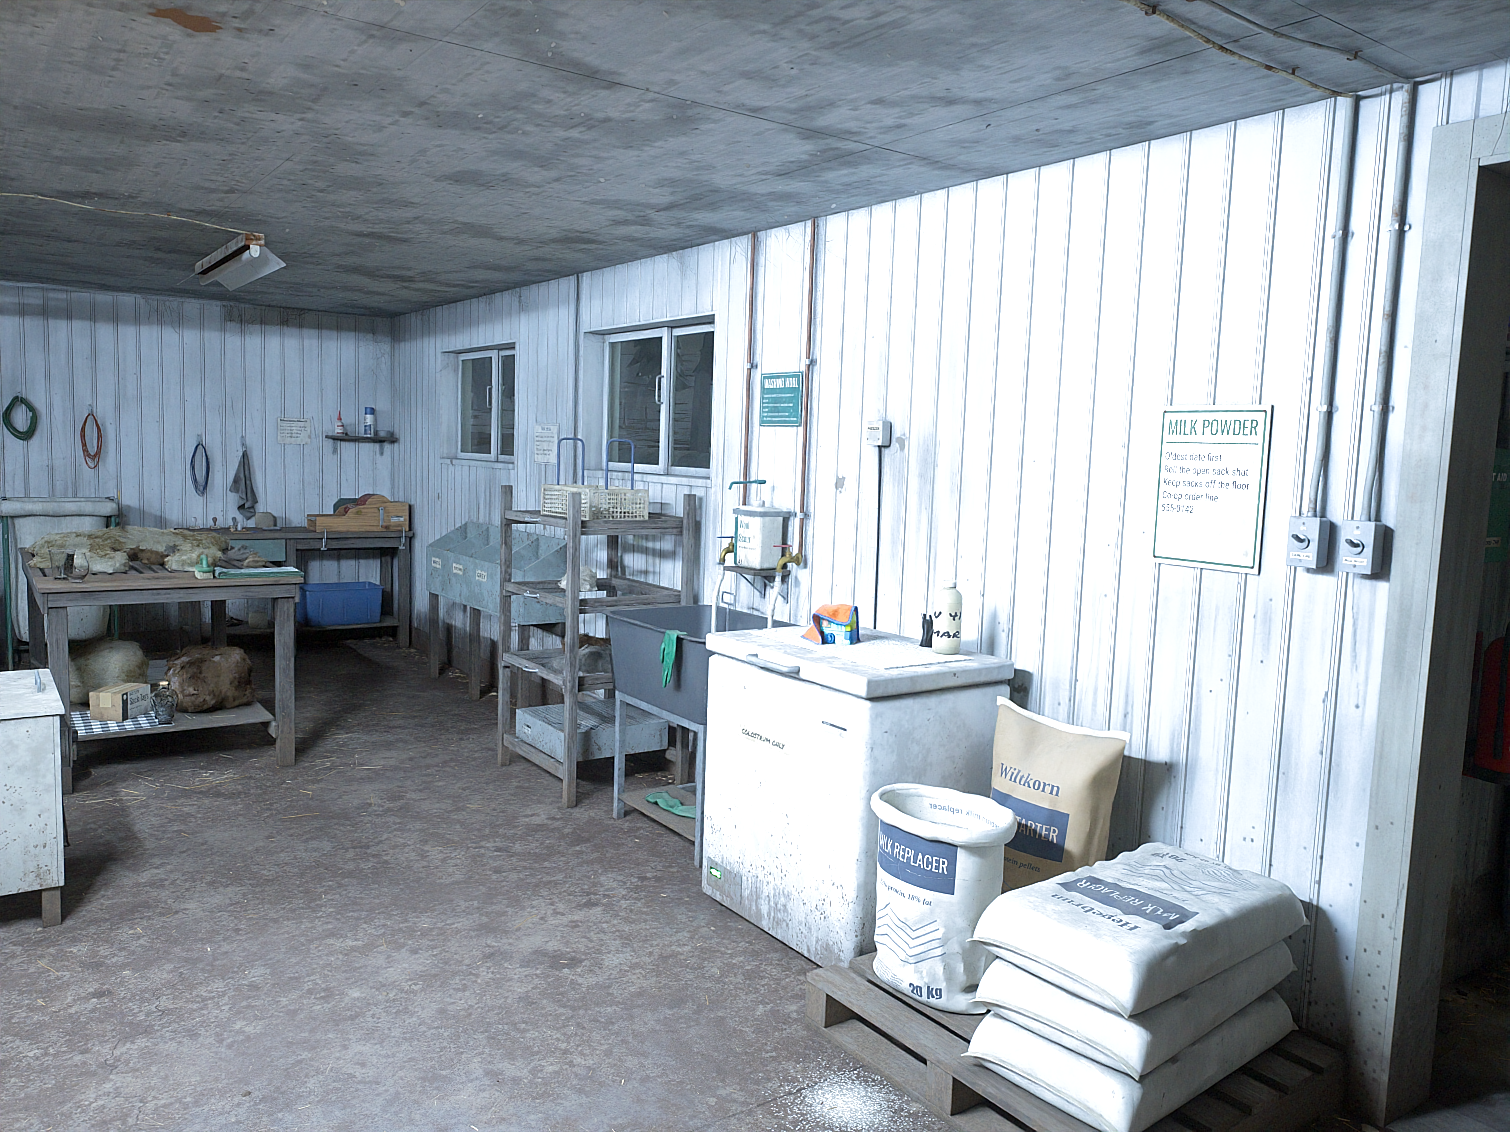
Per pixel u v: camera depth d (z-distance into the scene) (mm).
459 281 5948
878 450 3753
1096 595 3074
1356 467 2490
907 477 3668
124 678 5023
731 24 2195
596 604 4472
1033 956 2278
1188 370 2824
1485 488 2437
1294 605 2619
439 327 7143
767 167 3303
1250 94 2500
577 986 2994
